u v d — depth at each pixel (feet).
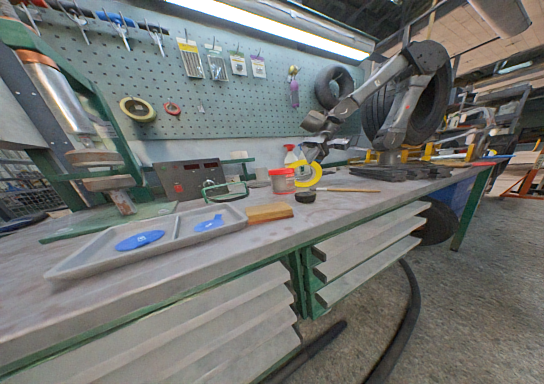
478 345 1.797
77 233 0.852
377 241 1.138
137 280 0.447
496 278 2.628
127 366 0.547
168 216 0.902
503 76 12.513
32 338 0.335
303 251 0.902
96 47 1.627
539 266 2.774
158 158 2.176
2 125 1.315
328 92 2.759
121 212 1.110
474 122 5.691
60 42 1.516
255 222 0.766
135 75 1.816
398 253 1.333
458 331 1.950
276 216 0.781
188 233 0.719
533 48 9.662
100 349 0.460
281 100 2.734
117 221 0.975
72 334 0.367
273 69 2.526
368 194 1.083
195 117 2.207
